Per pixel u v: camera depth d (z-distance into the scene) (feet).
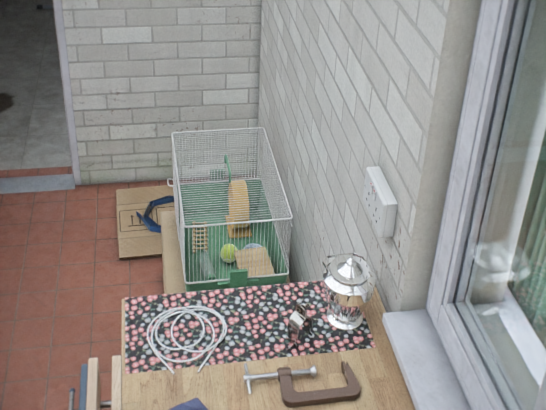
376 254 6.009
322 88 7.551
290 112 9.309
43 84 14.769
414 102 4.974
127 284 10.308
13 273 10.367
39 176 12.248
